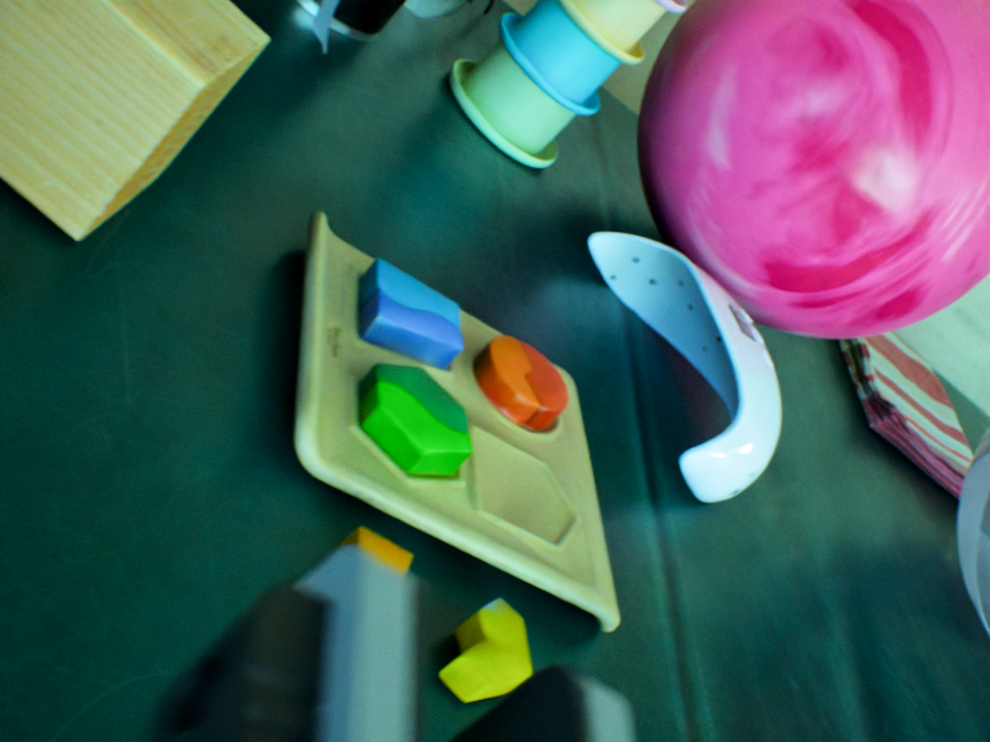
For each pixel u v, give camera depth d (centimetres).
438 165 85.8
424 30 100.6
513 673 53.1
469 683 52.0
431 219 79.8
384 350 63.2
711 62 93.4
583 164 106.4
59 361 49.1
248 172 68.0
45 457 45.6
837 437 107.2
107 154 51.9
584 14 91.5
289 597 11.0
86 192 52.7
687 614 70.3
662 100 97.4
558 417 69.6
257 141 70.8
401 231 76.0
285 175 70.7
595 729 12.1
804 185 90.1
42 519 43.8
